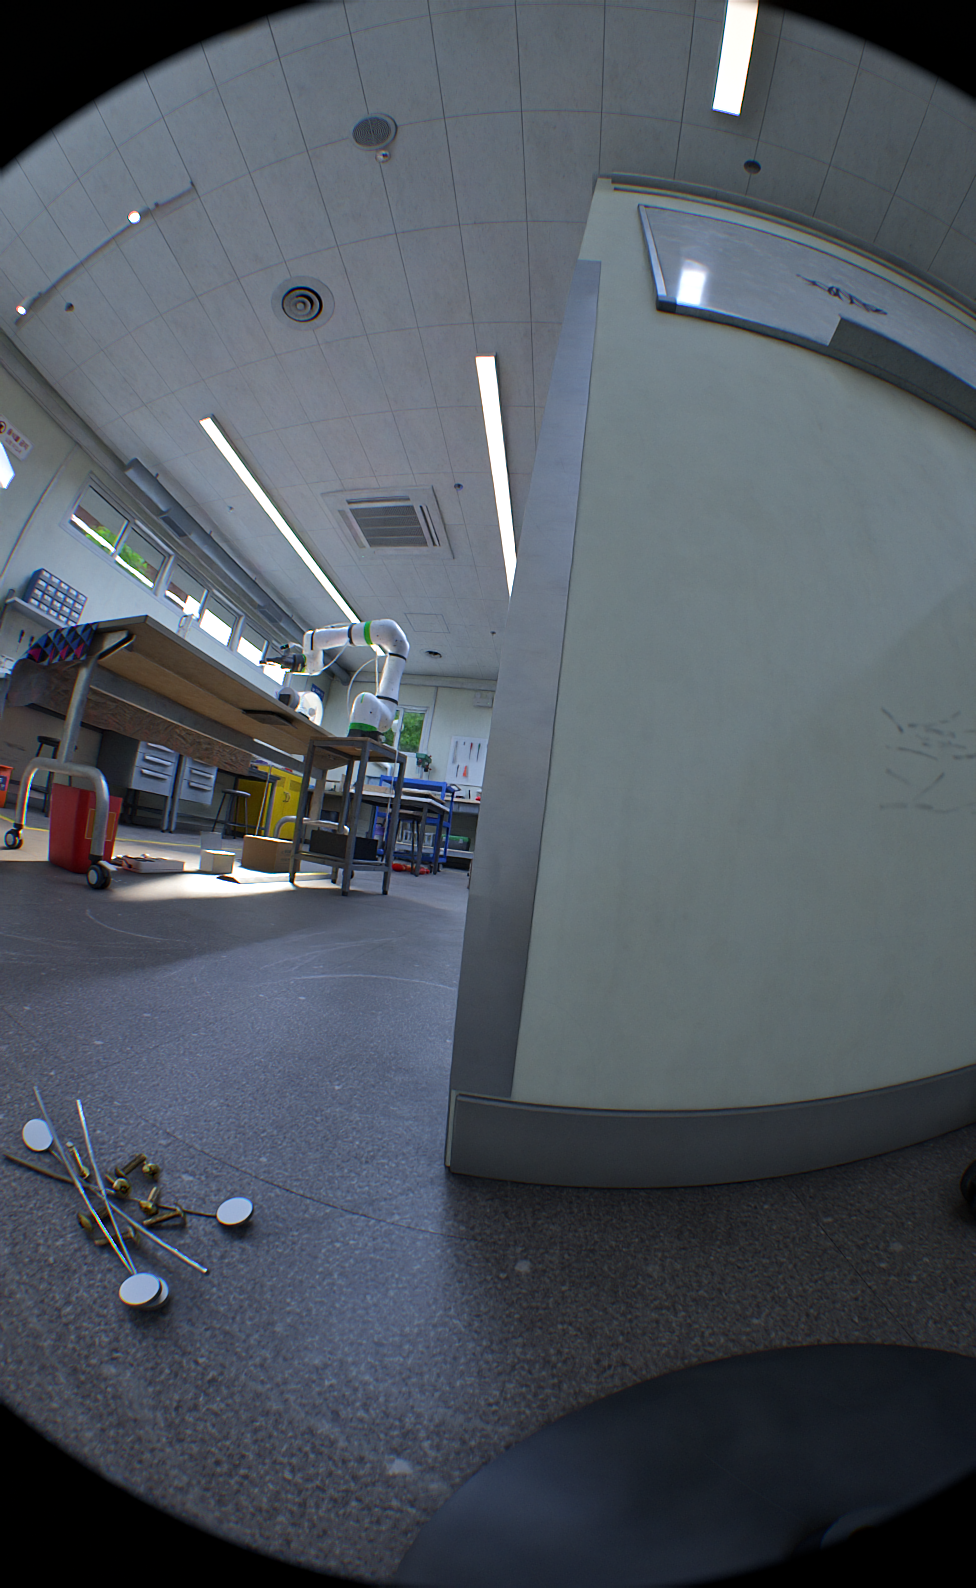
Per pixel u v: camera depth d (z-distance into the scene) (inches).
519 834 12.58
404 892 89.60
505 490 113.38
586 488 14.53
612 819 12.64
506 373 75.49
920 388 15.65
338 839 73.50
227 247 32.17
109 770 103.51
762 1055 11.37
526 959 12.03
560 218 37.32
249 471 100.80
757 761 12.80
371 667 264.27
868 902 11.99
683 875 12.34
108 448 76.06
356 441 96.03
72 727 34.48
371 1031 20.81
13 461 45.50
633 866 12.42
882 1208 7.29
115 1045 11.26
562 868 12.47
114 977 16.73
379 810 258.19
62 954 16.13
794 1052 11.33
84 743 100.20
